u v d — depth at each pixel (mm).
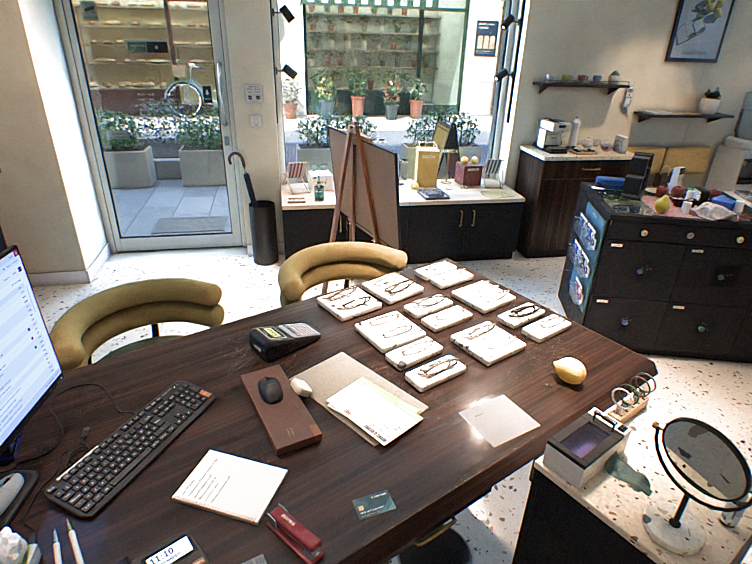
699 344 2854
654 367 1631
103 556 978
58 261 3513
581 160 3876
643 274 2708
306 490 1137
